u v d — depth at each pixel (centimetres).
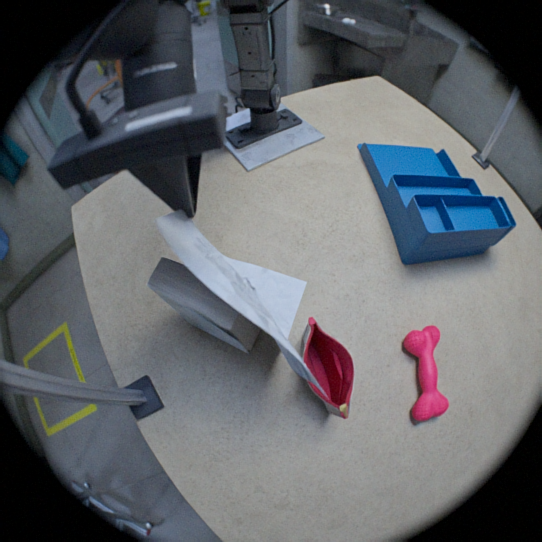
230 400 39.0
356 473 32.8
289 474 33.4
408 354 40.9
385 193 50.9
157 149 13.3
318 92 73.1
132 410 36.5
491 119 136.2
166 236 20.0
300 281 47.0
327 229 51.3
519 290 44.2
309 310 44.9
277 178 56.9
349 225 51.6
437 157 60.3
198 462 34.2
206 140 13.3
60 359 113.0
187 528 77.3
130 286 47.3
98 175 14.2
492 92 118.7
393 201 48.1
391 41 92.8
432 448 33.0
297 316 44.5
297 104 69.7
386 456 33.6
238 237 51.0
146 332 43.6
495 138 51.2
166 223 20.9
